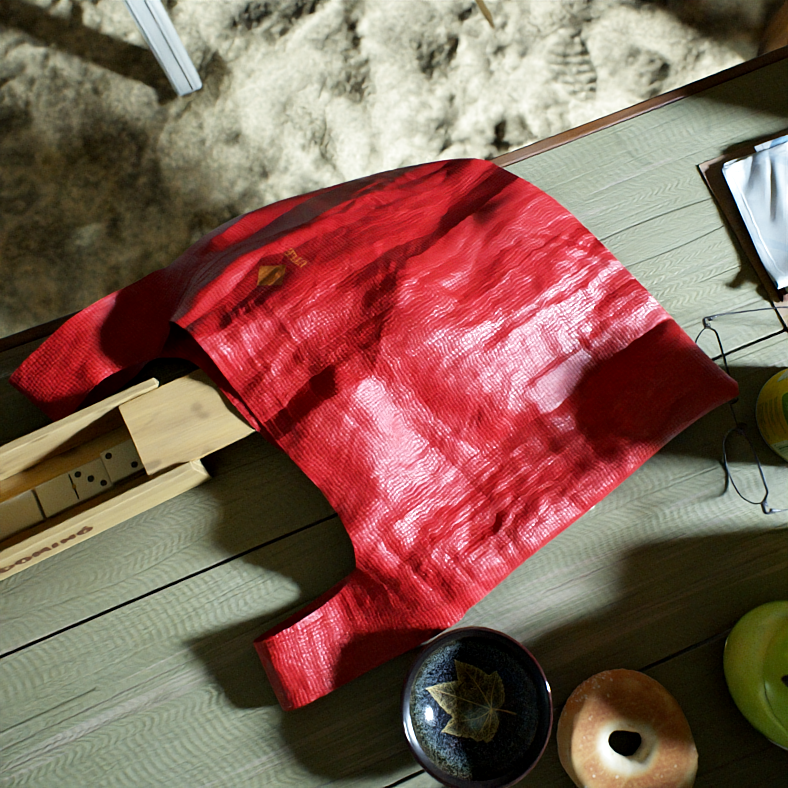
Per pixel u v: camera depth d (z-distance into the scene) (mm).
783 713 430
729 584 514
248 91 1433
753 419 540
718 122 591
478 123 1427
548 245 523
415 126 1425
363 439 481
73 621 500
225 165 1398
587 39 1471
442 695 483
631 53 1465
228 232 545
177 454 477
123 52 1443
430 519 485
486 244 523
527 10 1482
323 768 484
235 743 486
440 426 504
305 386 484
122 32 1453
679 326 513
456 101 1437
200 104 1428
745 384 545
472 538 489
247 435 484
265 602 505
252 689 493
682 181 580
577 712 471
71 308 1330
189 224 1371
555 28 1475
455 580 481
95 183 1384
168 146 1404
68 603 502
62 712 488
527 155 582
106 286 1342
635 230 570
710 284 562
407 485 489
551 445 508
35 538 460
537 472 507
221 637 499
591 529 520
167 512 517
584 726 468
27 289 1337
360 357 485
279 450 528
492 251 519
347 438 479
